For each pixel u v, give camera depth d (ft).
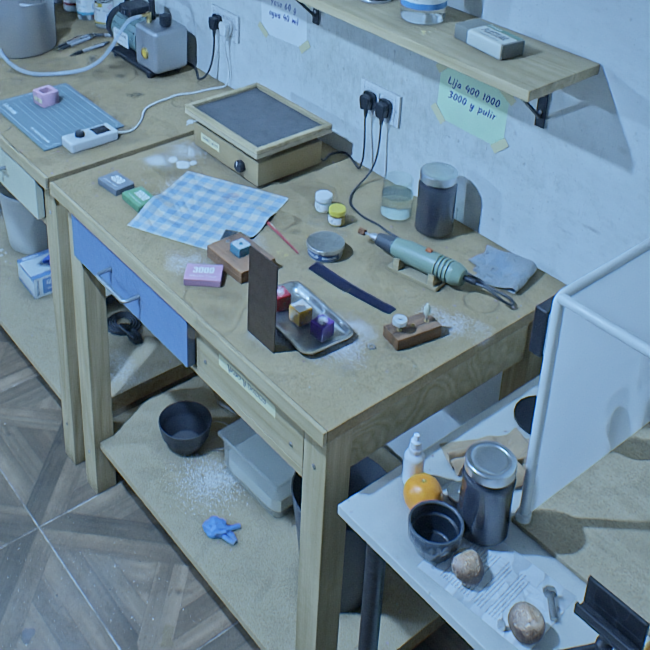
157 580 7.254
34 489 8.006
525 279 5.898
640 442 5.274
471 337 5.485
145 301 6.192
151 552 7.473
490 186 6.286
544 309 5.015
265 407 5.398
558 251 5.957
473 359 5.680
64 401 8.073
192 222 6.503
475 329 5.548
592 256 5.758
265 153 6.751
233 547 6.906
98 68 8.775
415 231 6.449
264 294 5.277
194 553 6.857
